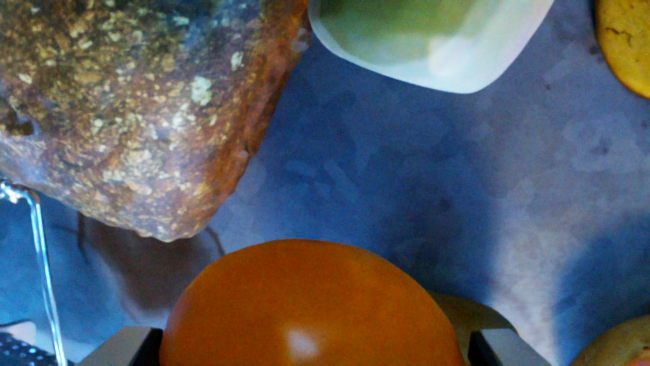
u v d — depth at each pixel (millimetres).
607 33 153
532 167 183
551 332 197
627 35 149
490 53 131
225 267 95
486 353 90
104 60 141
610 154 171
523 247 192
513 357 87
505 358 87
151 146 160
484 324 161
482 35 126
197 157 169
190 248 245
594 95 168
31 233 283
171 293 257
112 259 266
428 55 130
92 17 135
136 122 153
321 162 212
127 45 139
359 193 210
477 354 94
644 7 144
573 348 195
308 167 214
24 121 156
